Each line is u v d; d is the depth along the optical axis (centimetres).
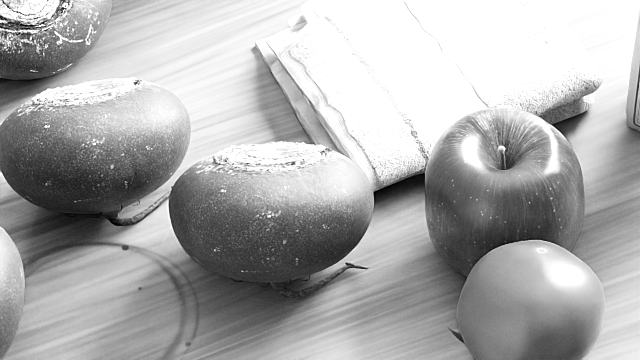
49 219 80.0
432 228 74.5
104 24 85.8
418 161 78.9
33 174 74.4
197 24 89.5
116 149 74.2
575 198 72.4
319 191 71.0
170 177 77.7
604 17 88.1
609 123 82.5
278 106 84.7
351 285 76.1
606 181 79.8
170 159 76.0
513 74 81.1
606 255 76.5
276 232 70.3
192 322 75.0
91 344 74.5
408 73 81.7
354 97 80.6
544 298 66.8
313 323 74.6
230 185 70.9
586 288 67.7
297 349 73.6
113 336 74.7
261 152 73.9
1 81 87.1
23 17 82.9
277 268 71.4
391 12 84.9
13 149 74.8
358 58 82.6
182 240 72.7
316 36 84.0
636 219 77.9
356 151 78.7
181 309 75.6
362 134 79.1
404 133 79.2
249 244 70.4
